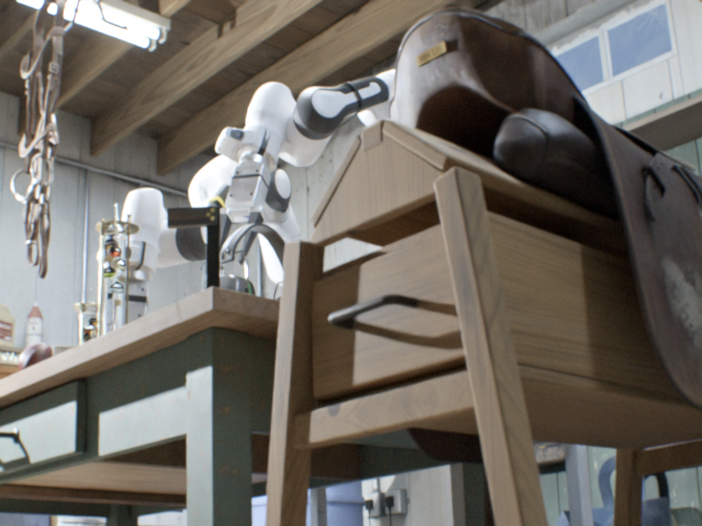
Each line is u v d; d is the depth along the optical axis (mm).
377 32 4145
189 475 1402
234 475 1384
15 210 4688
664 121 3263
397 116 1362
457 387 995
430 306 1059
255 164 2091
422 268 1076
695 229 1265
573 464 2135
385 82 2281
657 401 1225
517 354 1044
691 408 1287
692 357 1164
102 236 1989
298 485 1169
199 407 1408
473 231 1010
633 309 1228
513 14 4146
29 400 1794
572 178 1176
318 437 1137
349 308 1094
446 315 1040
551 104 1206
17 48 4406
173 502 2396
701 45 3466
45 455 1716
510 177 1150
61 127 4960
